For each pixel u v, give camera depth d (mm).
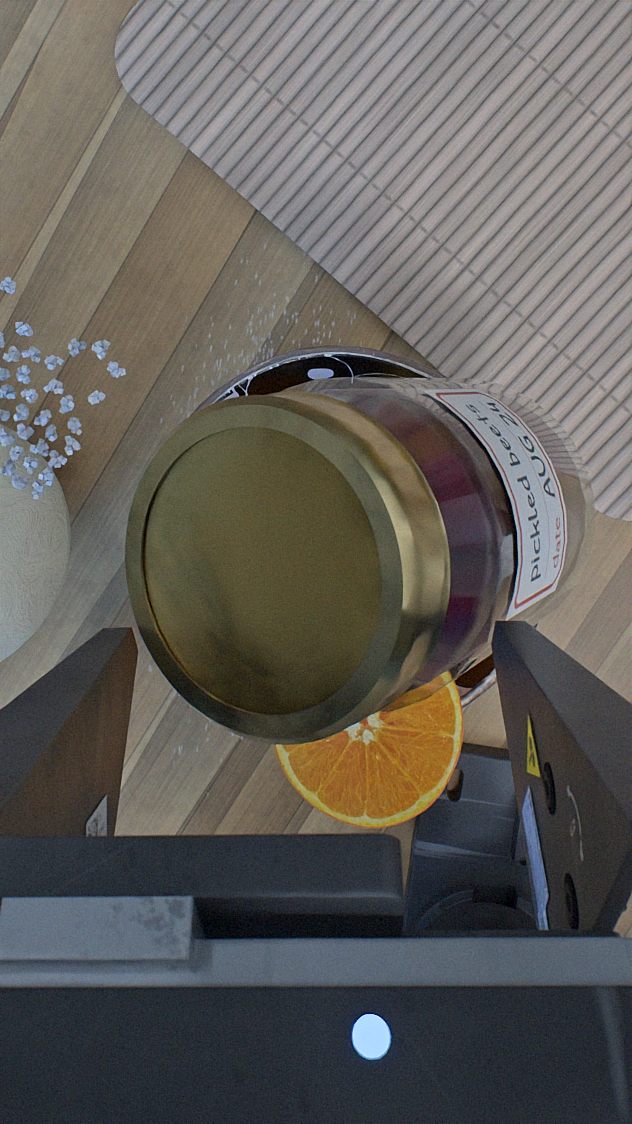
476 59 424
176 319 449
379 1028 109
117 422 455
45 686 183
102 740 190
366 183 432
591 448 437
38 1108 105
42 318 453
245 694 207
